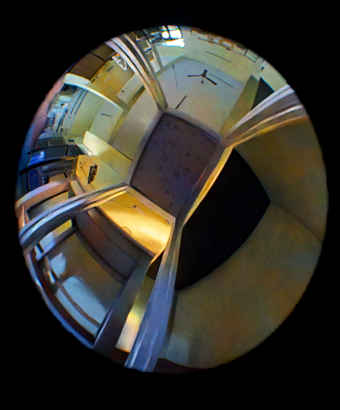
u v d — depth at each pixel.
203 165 0.404
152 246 1.017
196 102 1.849
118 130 2.450
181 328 0.251
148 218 1.402
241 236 0.423
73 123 1.304
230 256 0.471
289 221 0.144
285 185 0.133
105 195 0.294
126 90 1.851
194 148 0.390
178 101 1.929
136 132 2.417
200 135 0.366
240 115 1.067
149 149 0.424
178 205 0.477
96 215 0.323
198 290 0.495
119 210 1.125
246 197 0.365
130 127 2.386
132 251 0.324
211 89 1.528
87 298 0.175
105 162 1.870
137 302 0.410
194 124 0.325
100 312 0.158
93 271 0.386
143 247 0.366
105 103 2.071
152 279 0.670
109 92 0.961
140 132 2.404
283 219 0.192
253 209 0.370
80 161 0.535
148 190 0.483
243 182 0.350
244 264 0.328
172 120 0.365
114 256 0.434
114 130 2.278
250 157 0.259
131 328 0.178
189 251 0.502
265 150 0.151
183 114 0.317
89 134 1.708
